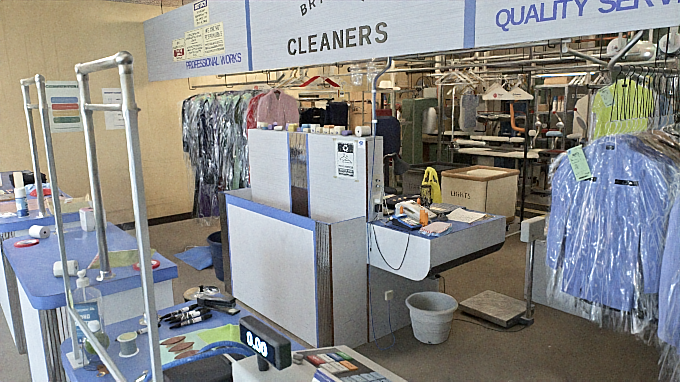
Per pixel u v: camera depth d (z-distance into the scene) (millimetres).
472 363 3071
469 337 3400
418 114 6846
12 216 3271
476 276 4535
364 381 998
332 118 4915
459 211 3393
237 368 999
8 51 5339
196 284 4478
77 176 5943
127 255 2396
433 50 2759
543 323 3585
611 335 3388
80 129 5894
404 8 2879
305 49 3670
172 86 6536
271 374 968
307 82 4540
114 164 6198
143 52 6241
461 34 2603
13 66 5386
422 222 3062
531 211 6979
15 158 5512
